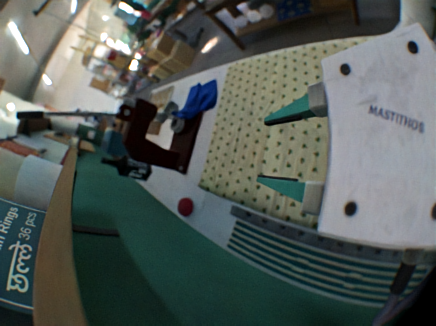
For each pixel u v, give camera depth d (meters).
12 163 0.145
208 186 0.510
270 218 0.323
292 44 1.256
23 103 1.342
